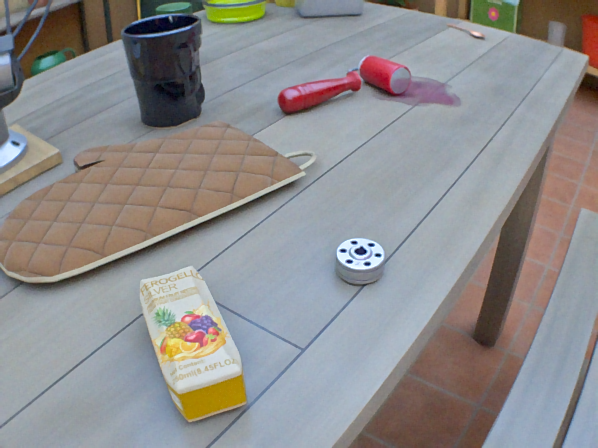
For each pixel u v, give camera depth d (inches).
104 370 13.22
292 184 20.48
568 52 36.00
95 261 16.06
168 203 17.99
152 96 23.67
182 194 18.41
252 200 19.64
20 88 20.72
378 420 44.90
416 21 40.35
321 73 30.19
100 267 16.67
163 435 11.66
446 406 45.66
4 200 20.16
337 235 17.86
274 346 14.01
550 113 26.12
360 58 32.38
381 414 45.42
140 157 20.49
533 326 52.98
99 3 102.42
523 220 42.64
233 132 22.07
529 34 115.67
